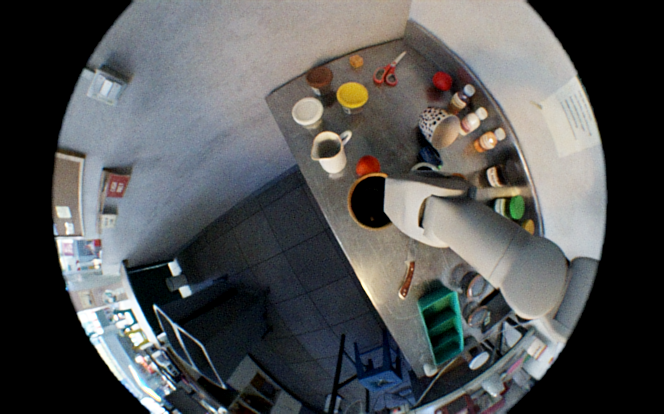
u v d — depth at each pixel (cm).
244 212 139.1
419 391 63.0
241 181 100.2
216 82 33.8
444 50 30.8
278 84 48.4
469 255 12.6
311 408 114.7
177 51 17.3
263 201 136.7
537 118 15.8
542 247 5.2
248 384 89.9
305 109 39.0
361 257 40.8
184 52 19.0
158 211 64.4
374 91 42.7
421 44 37.0
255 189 125.3
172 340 54.9
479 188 36.7
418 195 19.1
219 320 71.3
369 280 40.1
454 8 15.9
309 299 126.5
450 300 34.4
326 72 38.9
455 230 14.5
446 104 39.2
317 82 39.1
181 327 48.9
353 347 117.7
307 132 44.7
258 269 134.4
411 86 41.1
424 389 62.4
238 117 52.4
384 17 32.8
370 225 33.9
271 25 26.0
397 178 21.8
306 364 122.4
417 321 37.0
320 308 124.7
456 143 38.4
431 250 38.2
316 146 34.7
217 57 26.7
